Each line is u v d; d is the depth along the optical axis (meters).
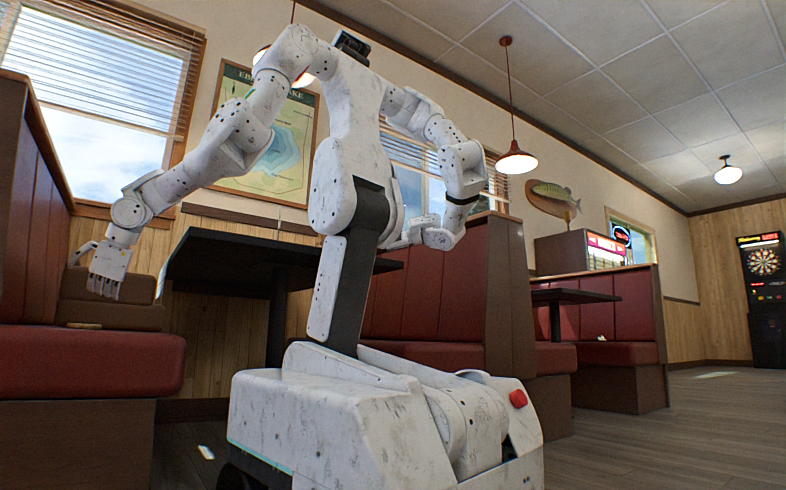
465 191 1.166
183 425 1.811
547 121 4.323
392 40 3.173
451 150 1.124
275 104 0.919
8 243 0.811
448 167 1.156
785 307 5.602
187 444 1.506
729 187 5.855
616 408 2.384
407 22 2.988
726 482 1.141
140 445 0.847
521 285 1.723
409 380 0.655
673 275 6.159
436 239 1.333
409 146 3.007
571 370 1.872
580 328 3.048
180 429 1.732
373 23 3.007
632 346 2.326
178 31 2.123
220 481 0.832
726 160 4.971
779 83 3.372
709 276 6.707
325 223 0.942
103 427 0.812
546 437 1.701
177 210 2.032
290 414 0.654
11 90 0.787
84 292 1.028
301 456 0.611
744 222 6.362
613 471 1.295
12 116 0.782
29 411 0.741
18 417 0.728
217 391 1.996
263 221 2.291
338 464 0.546
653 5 2.668
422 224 1.356
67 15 1.787
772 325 5.567
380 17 2.944
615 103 3.902
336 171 0.948
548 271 3.672
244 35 2.422
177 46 2.227
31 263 1.023
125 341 0.855
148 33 2.050
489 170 3.817
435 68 3.428
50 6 1.858
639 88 3.631
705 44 2.992
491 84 3.724
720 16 2.701
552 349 1.797
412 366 0.888
